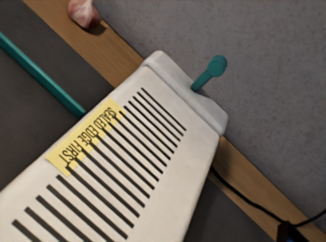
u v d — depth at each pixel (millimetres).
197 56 608
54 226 234
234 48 581
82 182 269
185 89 457
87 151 291
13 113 333
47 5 550
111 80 541
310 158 628
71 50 446
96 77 446
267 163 661
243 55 581
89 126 309
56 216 239
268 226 580
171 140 374
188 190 344
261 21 548
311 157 626
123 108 355
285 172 657
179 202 326
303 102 585
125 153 319
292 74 570
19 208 226
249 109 622
